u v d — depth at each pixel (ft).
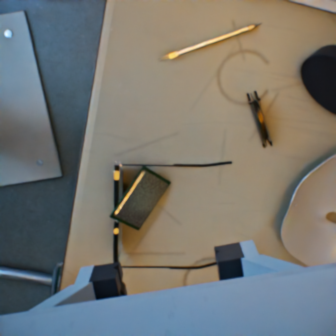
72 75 4.561
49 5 4.417
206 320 0.411
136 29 2.073
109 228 2.274
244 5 2.057
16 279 4.909
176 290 0.471
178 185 2.232
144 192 2.136
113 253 2.144
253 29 2.080
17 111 4.590
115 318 0.437
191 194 2.242
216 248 0.623
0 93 4.549
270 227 2.284
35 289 5.050
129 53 2.095
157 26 2.071
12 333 0.441
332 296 0.415
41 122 4.616
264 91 2.140
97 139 2.178
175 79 2.123
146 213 2.195
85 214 2.257
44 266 4.993
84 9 4.429
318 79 2.009
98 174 2.214
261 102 2.151
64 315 0.457
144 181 2.109
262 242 2.301
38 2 4.410
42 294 5.064
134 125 2.166
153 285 2.343
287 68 2.119
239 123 2.171
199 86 2.131
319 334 0.369
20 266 4.989
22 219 4.875
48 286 5.044
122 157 2.198
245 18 2.069
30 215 4.867
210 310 0.425
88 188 2.229
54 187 4.805
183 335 0.396
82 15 4.441
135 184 2.094
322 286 0.432
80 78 4.569
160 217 2.265
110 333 0.416
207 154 2.201
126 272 2.326
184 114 2.158
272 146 2.197
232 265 0.587
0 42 4.445
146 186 2.128
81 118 4.654
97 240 2.287
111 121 2.160
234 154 2.202
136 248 2.299
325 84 1.997
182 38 2.084
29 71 4.507
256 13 2.065
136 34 2.077
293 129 2.180
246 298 0.434
